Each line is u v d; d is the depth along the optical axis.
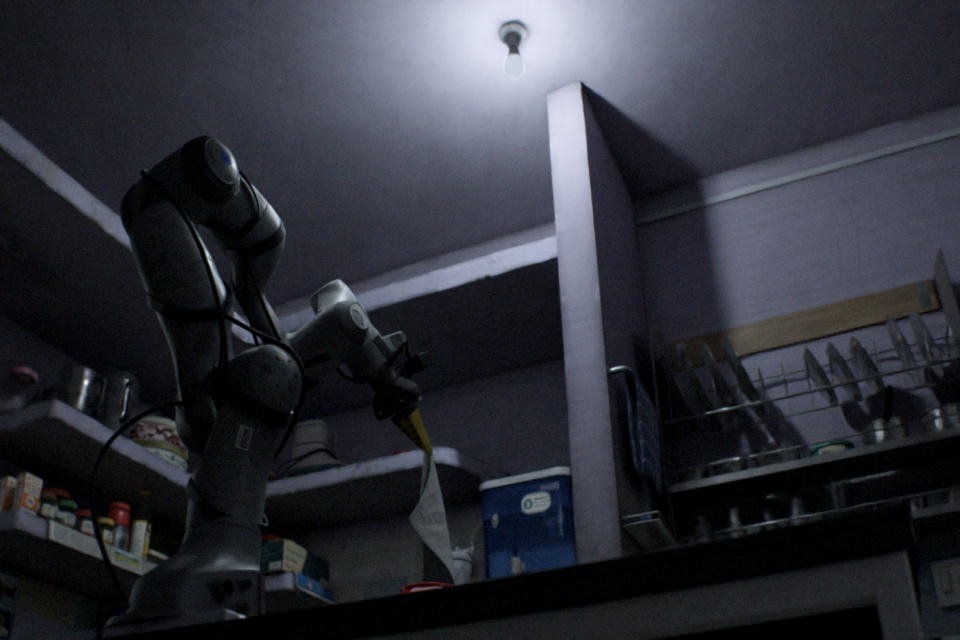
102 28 2.705
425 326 3.115
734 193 3.294
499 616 0.906
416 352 3.262
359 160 3.262
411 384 1.771
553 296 2.979
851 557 0.781
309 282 3.904
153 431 3.173
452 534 3.231
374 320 3.071
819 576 0.791
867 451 2.520
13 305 2.927
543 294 2.967
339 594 3.309
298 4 2.667
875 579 0.769
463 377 3.429
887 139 3.136
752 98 3.044
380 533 3.354
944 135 3.037
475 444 3.340
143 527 3.037
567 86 2.976
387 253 3.745
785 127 3.167
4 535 2.559
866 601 0.780
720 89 3.007
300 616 0.999
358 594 3.277
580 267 2.670
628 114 3.100
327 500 3.247
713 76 2.956
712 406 2.761
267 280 1.597
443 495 3.214
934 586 2.508
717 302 3.162
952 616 2.458
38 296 2.886
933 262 2.893
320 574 3.286
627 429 2.611
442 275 2.953
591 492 2.375
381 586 3.251
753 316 3.085
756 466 2.730
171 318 1.326
